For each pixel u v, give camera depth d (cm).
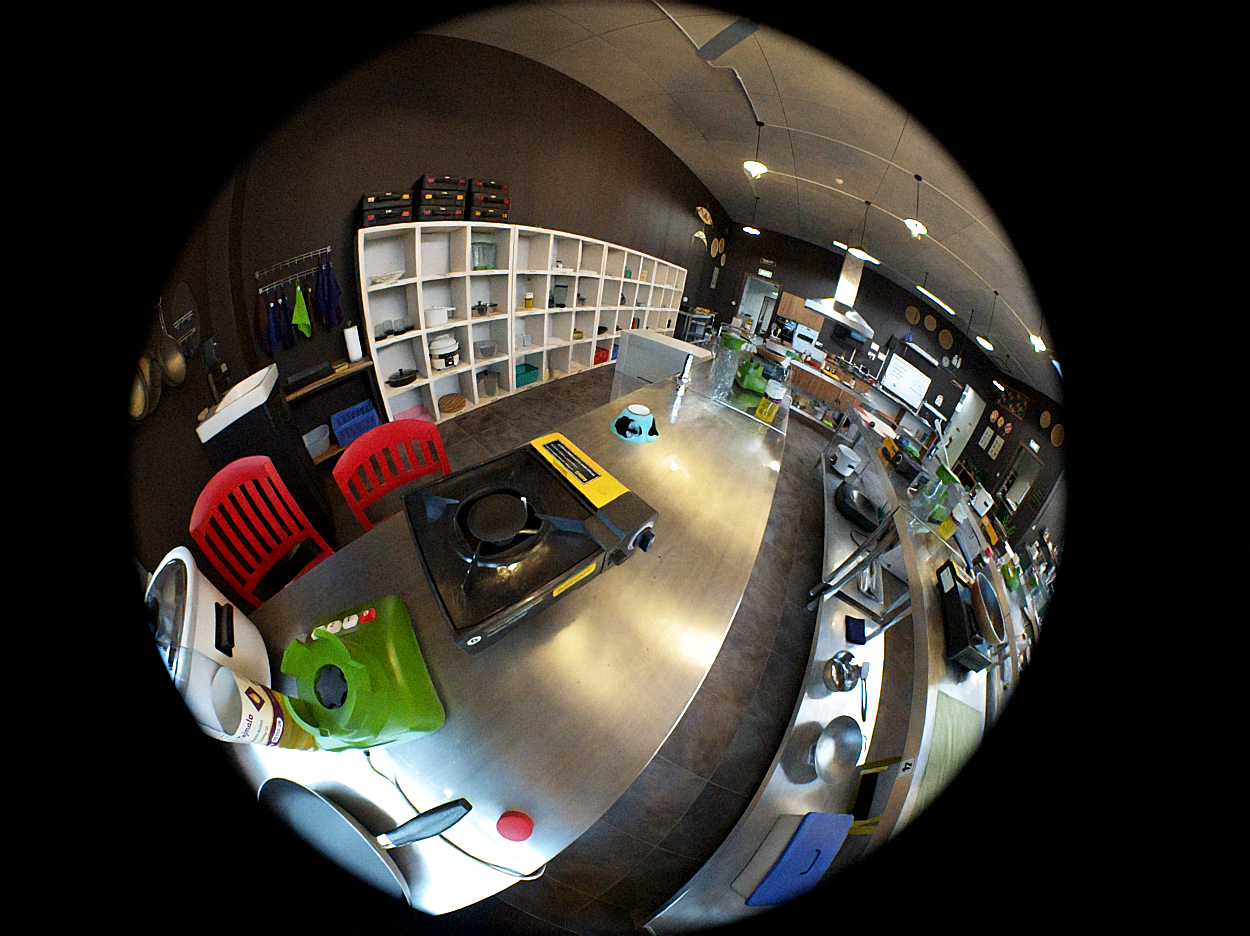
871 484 226.9
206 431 29.1
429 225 114.1
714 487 62.4
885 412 348.3
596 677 29.5
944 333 249.9
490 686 26.4
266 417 56.2
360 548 36.9
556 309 246.5
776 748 59.0
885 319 374.4
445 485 41.3
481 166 122.7
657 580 42.2
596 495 42.2
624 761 20.7
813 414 297.9
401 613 27.3
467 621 25.7
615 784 18.1
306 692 10.7
